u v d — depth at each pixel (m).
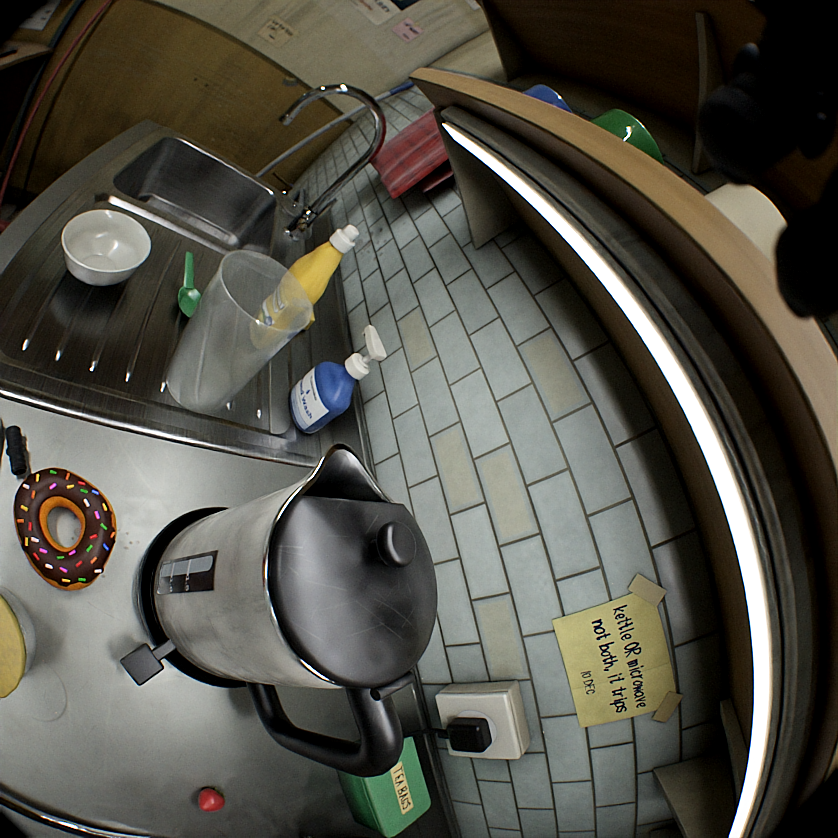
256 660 0.128
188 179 0.570
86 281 0.235
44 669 0.101
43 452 0.179
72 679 0.117
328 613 0.125
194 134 0.796
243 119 0.820
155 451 0.279
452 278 0.437
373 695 0.126
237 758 0.180
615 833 0.104
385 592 0.153
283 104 0.815
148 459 0.270
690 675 0.157
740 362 0.064
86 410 0.225
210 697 0.203
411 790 0.223
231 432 0.363
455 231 0.455
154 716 0.154
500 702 0.232
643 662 0.191
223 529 0.169
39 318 0.197
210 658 0.156
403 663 0.142
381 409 0.469
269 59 0.619
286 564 0.125
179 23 0.325
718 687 0.132
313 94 0.383
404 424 0.435
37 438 0.177
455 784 0.247
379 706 0.132
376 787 0.204
